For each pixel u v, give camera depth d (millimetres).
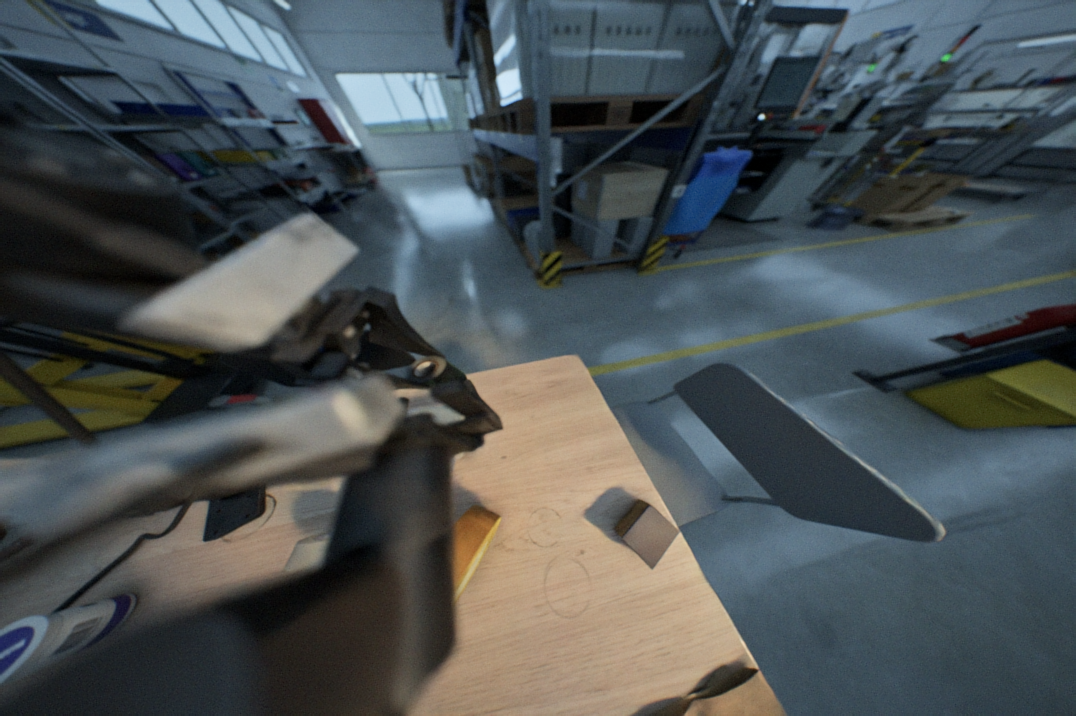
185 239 106
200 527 335
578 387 491
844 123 2236
